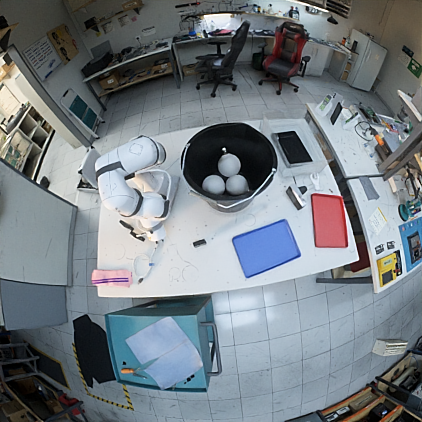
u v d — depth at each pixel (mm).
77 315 1427
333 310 1241
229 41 2048
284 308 1314
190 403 1077
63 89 1391
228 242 743
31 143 1959
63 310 1401
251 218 766
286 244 711
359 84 2033
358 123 879
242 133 635
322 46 1628
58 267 1406
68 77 1410
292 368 1117
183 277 714
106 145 2121
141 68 2333
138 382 577
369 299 1201
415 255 581
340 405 747
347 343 1101
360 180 788
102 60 1583
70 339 1333
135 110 2304
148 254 759
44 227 1297
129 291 713
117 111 2374
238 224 763
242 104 2098
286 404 971
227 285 688
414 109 333
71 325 1390
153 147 414
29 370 1063
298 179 803
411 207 586
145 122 2166
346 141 881
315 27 1486
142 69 2298
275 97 2114
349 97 2097
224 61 1682
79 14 786
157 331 659
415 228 641
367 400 573
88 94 1963
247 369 1169
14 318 704
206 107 2134
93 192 1883
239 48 1502
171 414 1026
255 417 954
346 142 878
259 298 1367
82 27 1085
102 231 819
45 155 2368
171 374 588
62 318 1342
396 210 704
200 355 615
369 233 694
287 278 670
